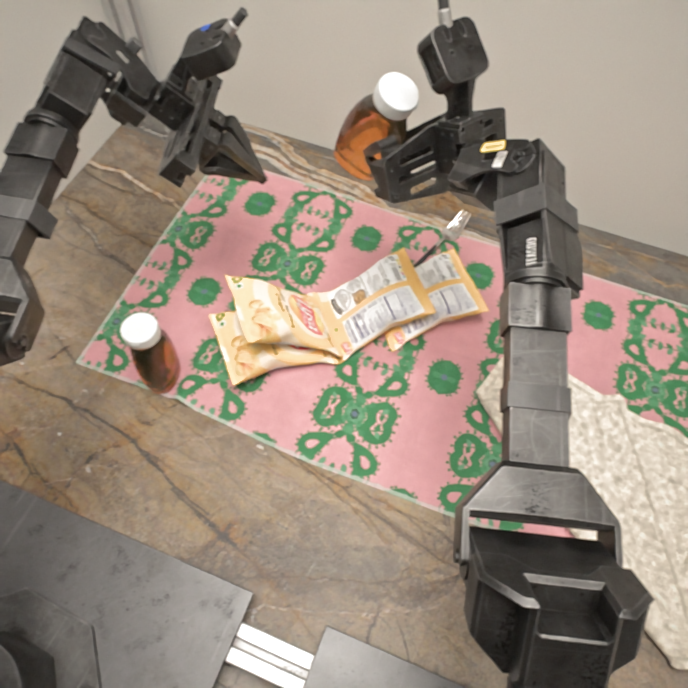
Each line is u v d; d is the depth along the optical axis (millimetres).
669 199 842
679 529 694
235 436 743
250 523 689
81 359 791
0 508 644
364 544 680
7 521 637
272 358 753
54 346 801
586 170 854
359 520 694
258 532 684
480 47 468
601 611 310
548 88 773
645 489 711
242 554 671
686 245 896
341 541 681
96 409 756
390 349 812
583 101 770
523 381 392
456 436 750
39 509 645
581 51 718
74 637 575
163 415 755
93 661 565
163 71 1010
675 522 698
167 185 959
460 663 621
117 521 686
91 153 981
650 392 790
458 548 362
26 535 631
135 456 726
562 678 299
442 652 626
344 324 809
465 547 353
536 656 297
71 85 476
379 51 822
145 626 589
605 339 831
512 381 392
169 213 928
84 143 957
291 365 773
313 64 882
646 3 650
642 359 816
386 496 709
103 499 698
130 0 894
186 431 744
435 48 452
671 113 739
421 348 813
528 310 406
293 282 866
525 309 406
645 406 779
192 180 966
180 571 616
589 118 786
